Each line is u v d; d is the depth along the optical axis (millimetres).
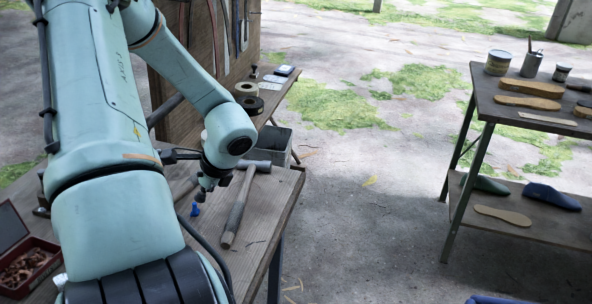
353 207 2320
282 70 2146
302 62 3952
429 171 2661
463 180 2153
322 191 2412
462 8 6143
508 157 2872
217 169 841
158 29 635
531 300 1896
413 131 3058
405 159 2751
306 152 2726
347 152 2764
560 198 2079
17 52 3628
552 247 2186
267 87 2005
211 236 916
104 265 322
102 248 321
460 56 4431
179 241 354
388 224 2230
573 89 1861
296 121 3042
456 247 2131
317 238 2105
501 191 2124
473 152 2889
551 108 1653
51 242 828
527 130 3193
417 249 2098
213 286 332
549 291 1947
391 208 2338
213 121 798
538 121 1580
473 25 5418
